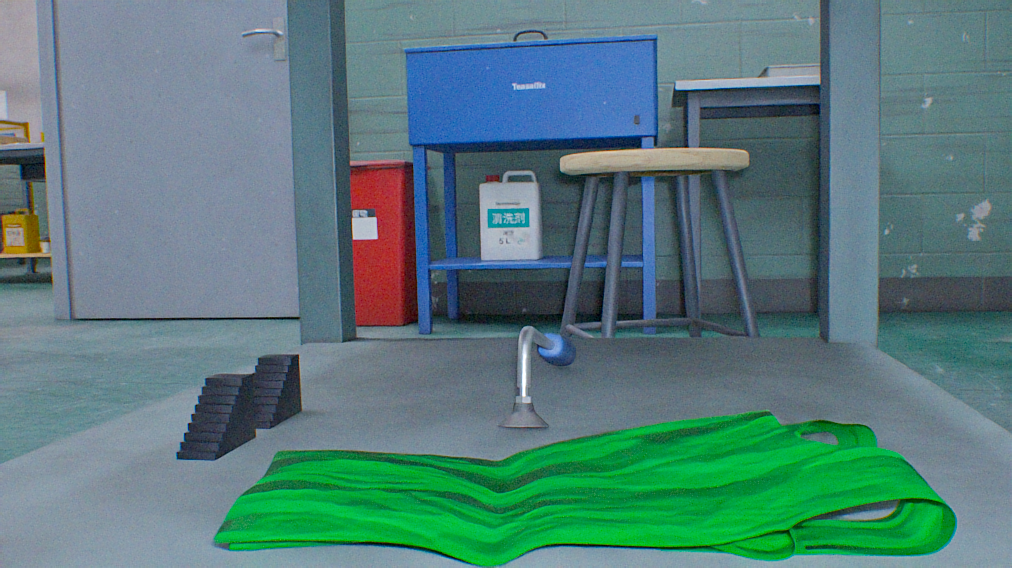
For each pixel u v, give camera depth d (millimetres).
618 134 2540
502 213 2795
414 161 2658
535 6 3056
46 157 3295
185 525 481
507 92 2581
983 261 2892
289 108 3105
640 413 723
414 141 2640
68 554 441
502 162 3125
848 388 797
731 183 3003
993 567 397
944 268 2914
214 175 3163
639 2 2998
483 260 2848
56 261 3328
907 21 2862
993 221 2875
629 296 3096
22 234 5501
